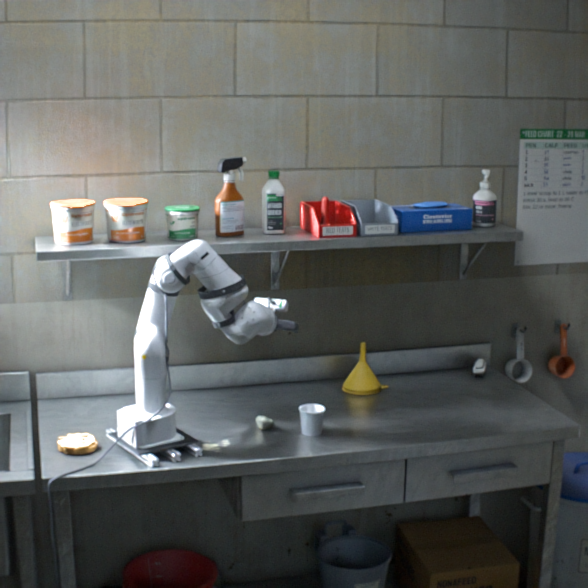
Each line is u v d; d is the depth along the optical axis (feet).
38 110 9.290
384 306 10.590
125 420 8.444
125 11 9.313
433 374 10.691
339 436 8.906
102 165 9.550
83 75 9.333
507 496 11.483
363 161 10.213
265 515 8.562
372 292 10.523
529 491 11.551
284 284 10.257
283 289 10.265
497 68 10.388
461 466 8.967
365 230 9.574
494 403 9.758
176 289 8.280
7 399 9.689
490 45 10.318
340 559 10.327
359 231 9.621
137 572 9.622
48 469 8.073
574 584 10.335
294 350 10.428
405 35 10.061
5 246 9.461
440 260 10.651
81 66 9.311
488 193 10.157
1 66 9.119
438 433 8.969
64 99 9.332
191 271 8.301
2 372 9.660
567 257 11.048
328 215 9.639
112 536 10.324
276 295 10.259
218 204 9.460
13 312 9.604
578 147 10.812
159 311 8.715
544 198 10.827
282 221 9.660
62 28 9.194
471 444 8.852
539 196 10.806
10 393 9.685
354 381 10.065
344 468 8.664
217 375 10.197
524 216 10.806
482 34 10.271
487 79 10.384
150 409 8.438
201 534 10.578
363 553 10.318
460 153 10.469
